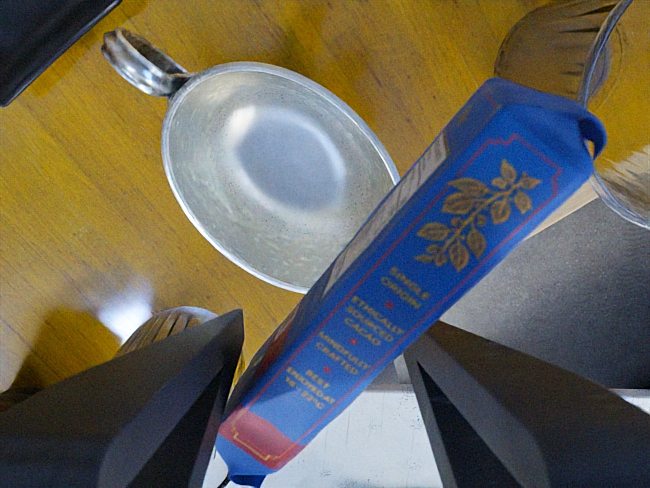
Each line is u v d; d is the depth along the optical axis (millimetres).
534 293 1352
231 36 261
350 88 273
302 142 271
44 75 266
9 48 253
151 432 84
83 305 317
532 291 1349
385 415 442
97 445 70
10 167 283
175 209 295
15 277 309
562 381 88
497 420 82
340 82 272
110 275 310
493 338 1401
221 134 261
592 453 68
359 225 271
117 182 288
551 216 306
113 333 325
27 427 73
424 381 123
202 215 236
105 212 295
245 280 314
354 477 468
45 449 69
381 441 453
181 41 262
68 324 322
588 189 300
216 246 235
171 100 213
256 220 270
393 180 225
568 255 1313
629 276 1341
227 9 257
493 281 1335
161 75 191
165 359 101
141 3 254
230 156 269
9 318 319
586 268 1328
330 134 267
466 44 266
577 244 1302
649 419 73
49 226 297
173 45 262
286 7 257
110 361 99
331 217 282
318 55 266
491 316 1375
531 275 1331
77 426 74
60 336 325
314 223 283
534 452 71
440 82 273
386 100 276
